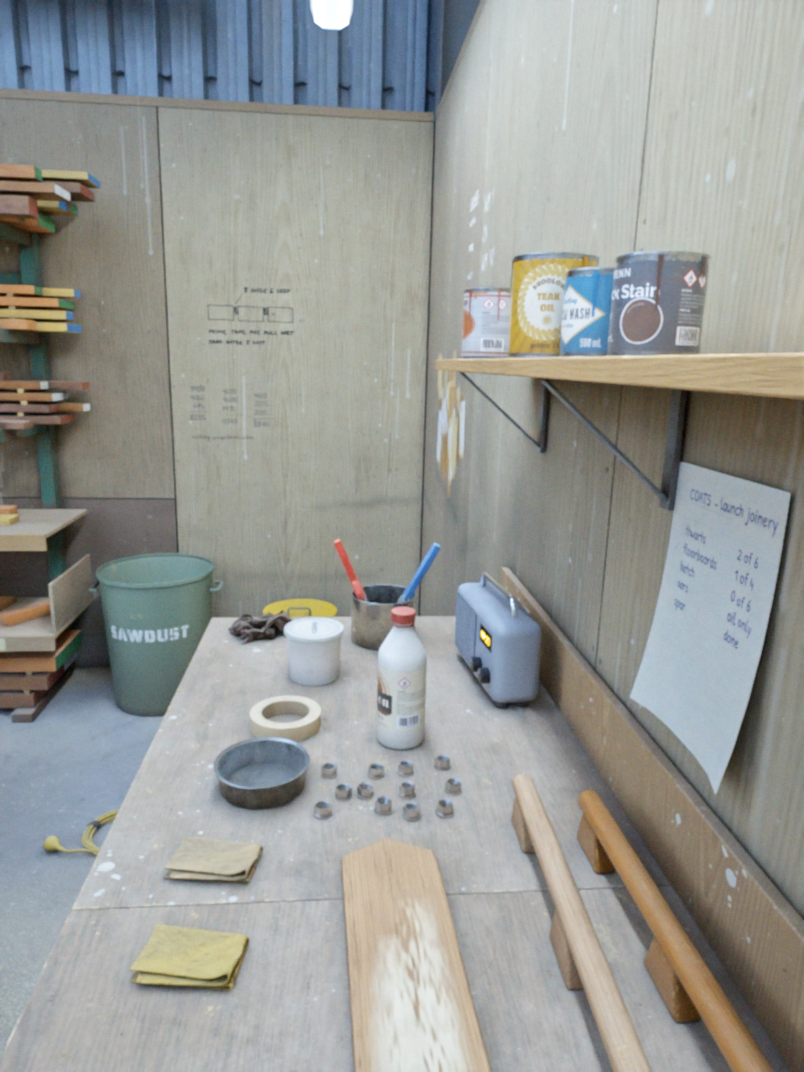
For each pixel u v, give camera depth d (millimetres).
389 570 3401
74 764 2592
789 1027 607
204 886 802
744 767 712
